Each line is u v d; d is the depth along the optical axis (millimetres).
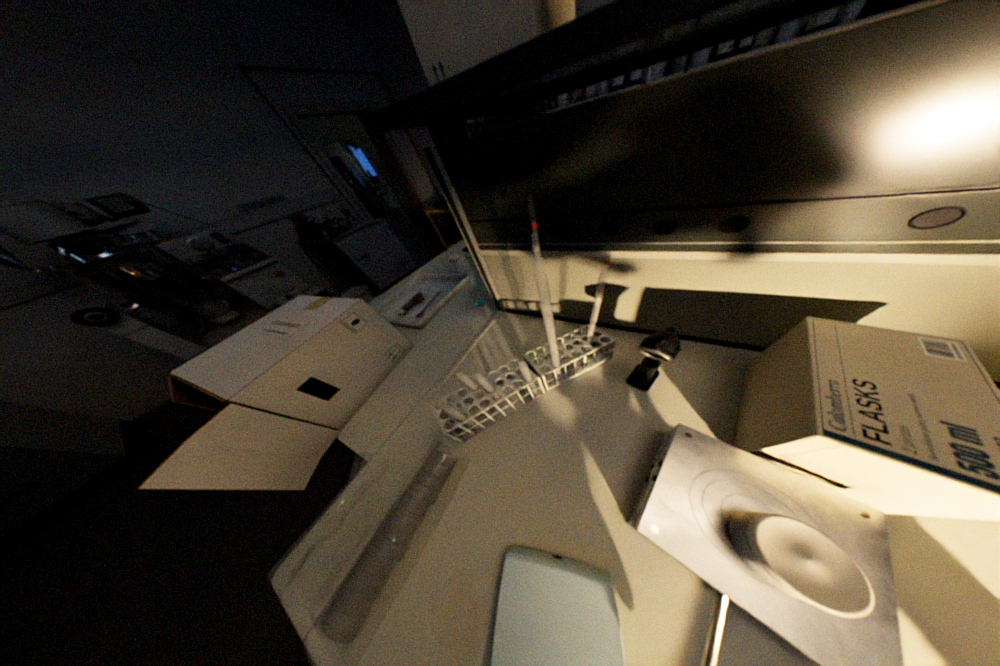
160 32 1643
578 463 382
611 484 352
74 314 1165
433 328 763
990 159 201
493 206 445
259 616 865
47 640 938
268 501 1186
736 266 358
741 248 333
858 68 192
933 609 226
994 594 226
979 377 231
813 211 272
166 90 1709
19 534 1307
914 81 187
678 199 316
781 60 203
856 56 188
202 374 430
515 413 473
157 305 1426
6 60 1292
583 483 360
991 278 260
